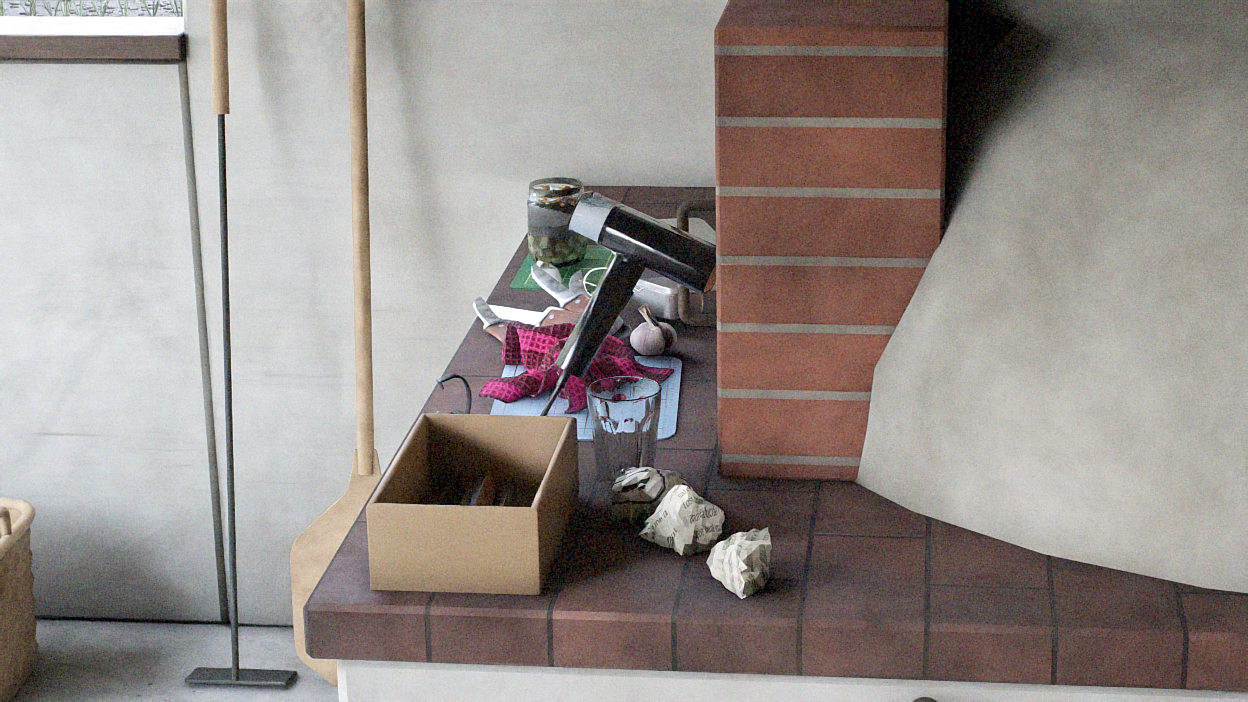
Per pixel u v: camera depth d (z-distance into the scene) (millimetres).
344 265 4066
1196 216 2430
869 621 2357
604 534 2574
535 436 2658
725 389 2683
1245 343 2382
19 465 4253
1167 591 2408
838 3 2671
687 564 2494
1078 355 2463
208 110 4012
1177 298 2418
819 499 2655
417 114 3971
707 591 2430
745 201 2615
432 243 4036
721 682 2406
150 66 4001
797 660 2372
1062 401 2468
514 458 2669
